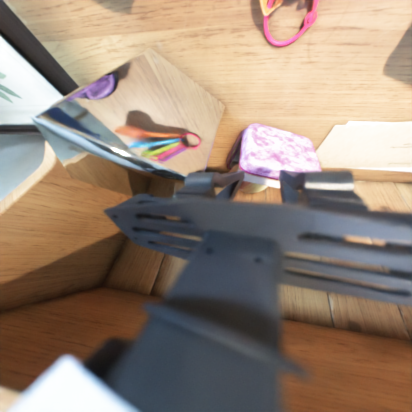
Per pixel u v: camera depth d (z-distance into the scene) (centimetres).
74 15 13.6
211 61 15.6
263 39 13.6
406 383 11.1
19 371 8.2
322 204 5.6
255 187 25.5
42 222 16.1
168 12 12.7
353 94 17.0
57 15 13.7
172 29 13.7
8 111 42.6
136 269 26.0
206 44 14.4
